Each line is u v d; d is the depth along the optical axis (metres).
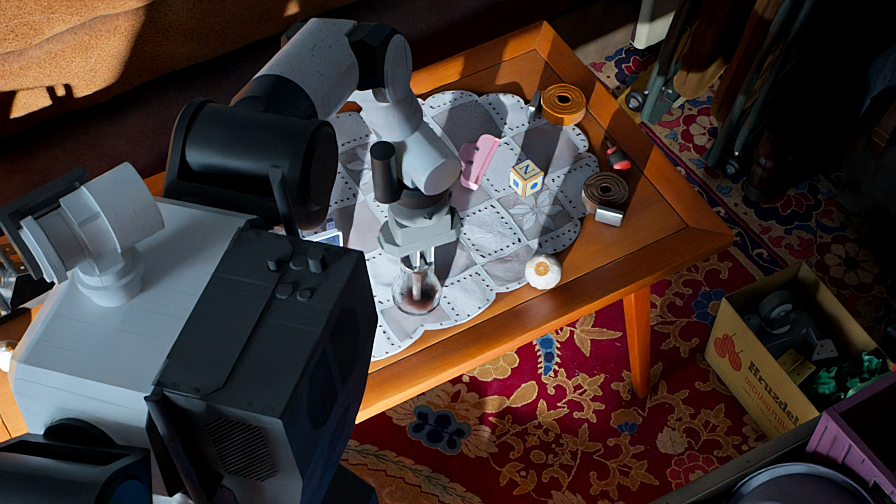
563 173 2.348
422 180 1.822
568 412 2.702
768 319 2.603
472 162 2.338
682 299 2.847
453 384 2.733
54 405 1.232
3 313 2.171
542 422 2.690
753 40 2.728
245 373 1.204
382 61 1.558
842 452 1.640
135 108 2.593
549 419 2.694
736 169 2.980
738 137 2.944
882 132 2.674
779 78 3.184
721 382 2.743
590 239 2.278
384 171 1.836
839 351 2.670
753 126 3.031
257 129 1.362
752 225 2.950
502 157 2.363
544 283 2.199
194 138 1.374
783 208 2.975
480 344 2.167
